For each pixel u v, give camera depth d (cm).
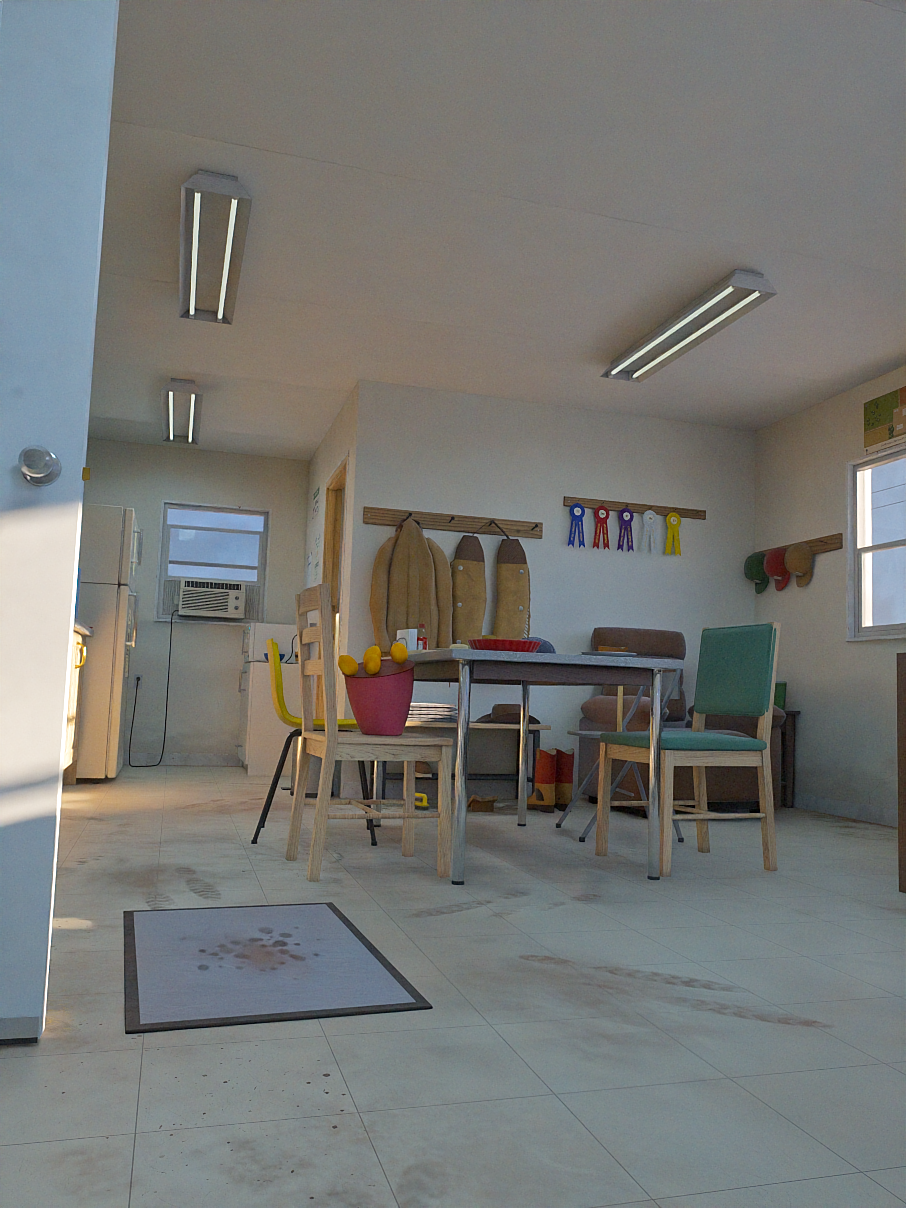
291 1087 141.5
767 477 608.5
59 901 255.7
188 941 217.4
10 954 154.0
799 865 355.8
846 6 244.4
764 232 362.6
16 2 166.6
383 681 313.6
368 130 305.7
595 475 588.2
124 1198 109.4
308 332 480.4
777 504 596.5
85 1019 167.0
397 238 377.7
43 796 157.2
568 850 371.9
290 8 252.2
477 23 255.3
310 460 745.2
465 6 249.2
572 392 559.8
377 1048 158.2
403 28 258.2
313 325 470.9
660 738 320.9
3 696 156.9
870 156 310.3
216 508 729.0
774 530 597.9
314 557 688.8
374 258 395.8
